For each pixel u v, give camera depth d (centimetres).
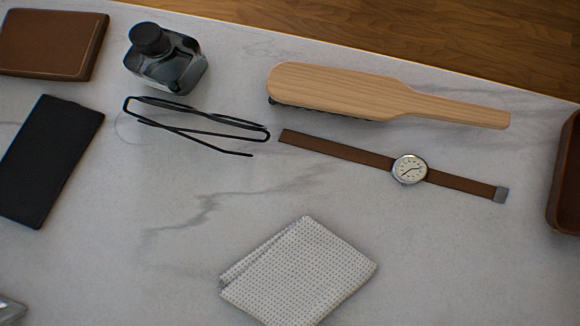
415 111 41.3
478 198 42.9
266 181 43.2
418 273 41.4
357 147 44.0
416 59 136.4
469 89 45.3
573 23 139.9
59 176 42.3
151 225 42.2
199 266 41.4
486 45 137.7
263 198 42.9
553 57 137.0
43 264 41.3
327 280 40.1
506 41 138.1
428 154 43.8
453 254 41.7
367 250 41.8
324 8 140.0
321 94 41.5
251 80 45.4
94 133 43.7
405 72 45.7
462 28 138.9
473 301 40.8
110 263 41.4
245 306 39.5
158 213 42.5
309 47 46.2
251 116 44.6
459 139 44.2
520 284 41.1
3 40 44.5
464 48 137.3
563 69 136.2
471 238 42.1
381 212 42.6
